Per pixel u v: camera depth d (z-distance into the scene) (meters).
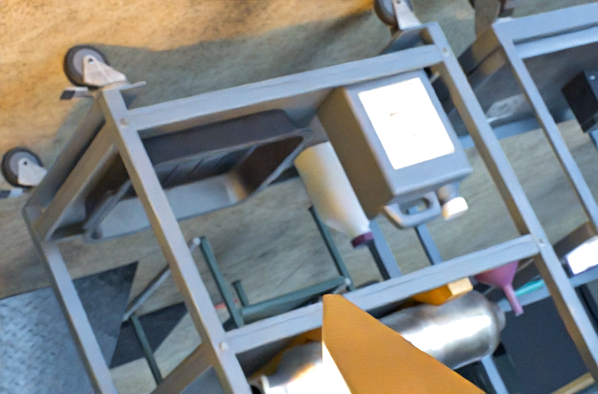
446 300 2.434
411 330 2.400
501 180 2.544
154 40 2.435
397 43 2.635
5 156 2.582
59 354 3.691
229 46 2.598
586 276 3.105
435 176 2.526
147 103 2.679
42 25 2.208
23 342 3.569
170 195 2.642
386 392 0.105
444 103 2.820
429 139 2.553
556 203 5.245
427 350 2.401
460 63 2.758
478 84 2.731
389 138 2.522
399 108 2.557
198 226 3.554
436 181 2.526
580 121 3.088
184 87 2.685
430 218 2.547
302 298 3.810
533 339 6.386
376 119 2.529
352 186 2.583
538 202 5.087
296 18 2.613
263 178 2.662
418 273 2.375
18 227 2.997
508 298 2.522
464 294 2.503
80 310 2.544
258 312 3.734
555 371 6.317
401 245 4.765
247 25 2.547
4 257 3.136
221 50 2.600
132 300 3.931
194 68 2.622
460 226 4.891
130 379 4.864
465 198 4.535
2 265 3.180
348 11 2.690
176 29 2.433
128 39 2.387
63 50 2.320
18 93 2.396
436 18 2.927
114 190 2.375
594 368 2.461
